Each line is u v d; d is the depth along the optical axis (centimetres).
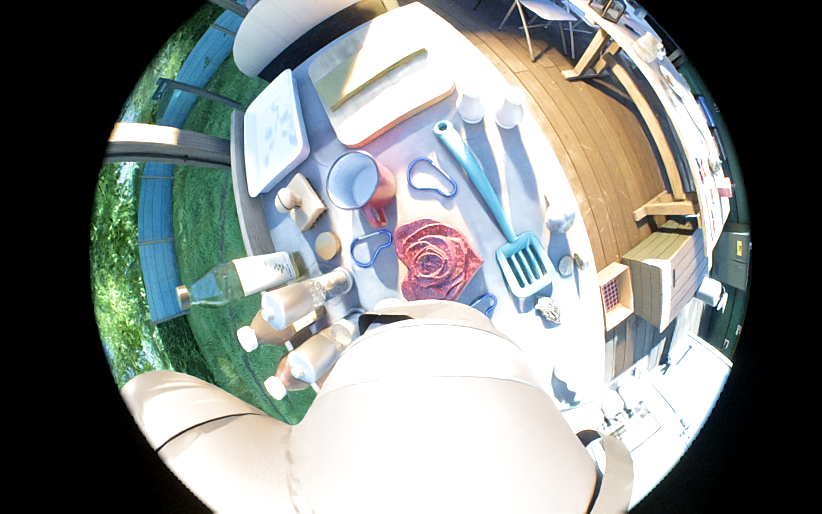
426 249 25.7
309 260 38.3
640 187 85.9
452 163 30.6
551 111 96.1
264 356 227.2
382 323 8.9
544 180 27.9
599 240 100.9
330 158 34.6
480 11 86.3
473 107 24.1
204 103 214.3
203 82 211.0
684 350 62.4
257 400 267.2
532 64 91.3
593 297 28.0
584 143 94.3
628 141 82.6
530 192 28.7
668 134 62.2
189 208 251.1
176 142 17.5
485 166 29.6
